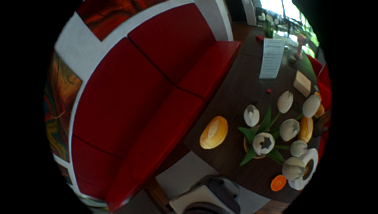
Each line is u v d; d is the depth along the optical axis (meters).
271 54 0.187
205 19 1.031
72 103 0.336
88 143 0.512
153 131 0.899
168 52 0.913
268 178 0.120
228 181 0.224
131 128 0.895
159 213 0.161
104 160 0.665
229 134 0.279
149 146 0.819
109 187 0.675
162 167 0.941
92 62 0.453
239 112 0.294
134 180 0.644
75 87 0.343
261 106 0.262
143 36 0.667
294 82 0.182
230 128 0.288
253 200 0.125
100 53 0.485
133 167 0.751
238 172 0.192
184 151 1.180
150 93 0.945
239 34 2.428
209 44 1.272
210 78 0.917
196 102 0.841
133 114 0.874
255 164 0.178
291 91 0.196
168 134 0.793
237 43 1.048
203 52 1.250
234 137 0.264
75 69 0.301
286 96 0.061
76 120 0.380
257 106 0.271
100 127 0.622
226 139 0.275
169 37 0.843
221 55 1.040
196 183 0.271
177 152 1.042
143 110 0.945
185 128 0.799
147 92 0.917
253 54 0.398
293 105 0.170
